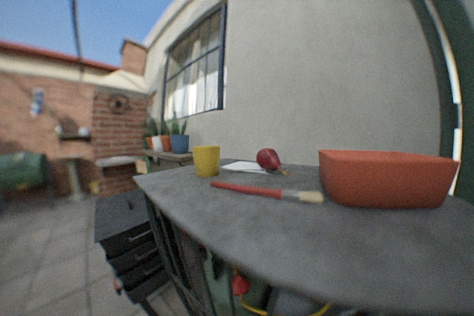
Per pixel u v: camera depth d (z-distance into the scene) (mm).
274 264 66
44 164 723
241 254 77
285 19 387
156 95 1098
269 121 479
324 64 342
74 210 858
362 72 277
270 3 407
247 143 541
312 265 60
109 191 897
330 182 144
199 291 484
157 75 1099
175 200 159
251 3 459
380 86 251
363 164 105
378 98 261
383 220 80
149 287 293
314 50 352
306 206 140
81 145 1345
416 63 166
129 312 263
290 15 372
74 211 842
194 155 281
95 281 328
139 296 248
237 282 243
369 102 279
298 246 79
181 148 606
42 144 786
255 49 481
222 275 315
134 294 237
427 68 147
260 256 74
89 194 1331
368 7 206
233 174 306
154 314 275
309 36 351
